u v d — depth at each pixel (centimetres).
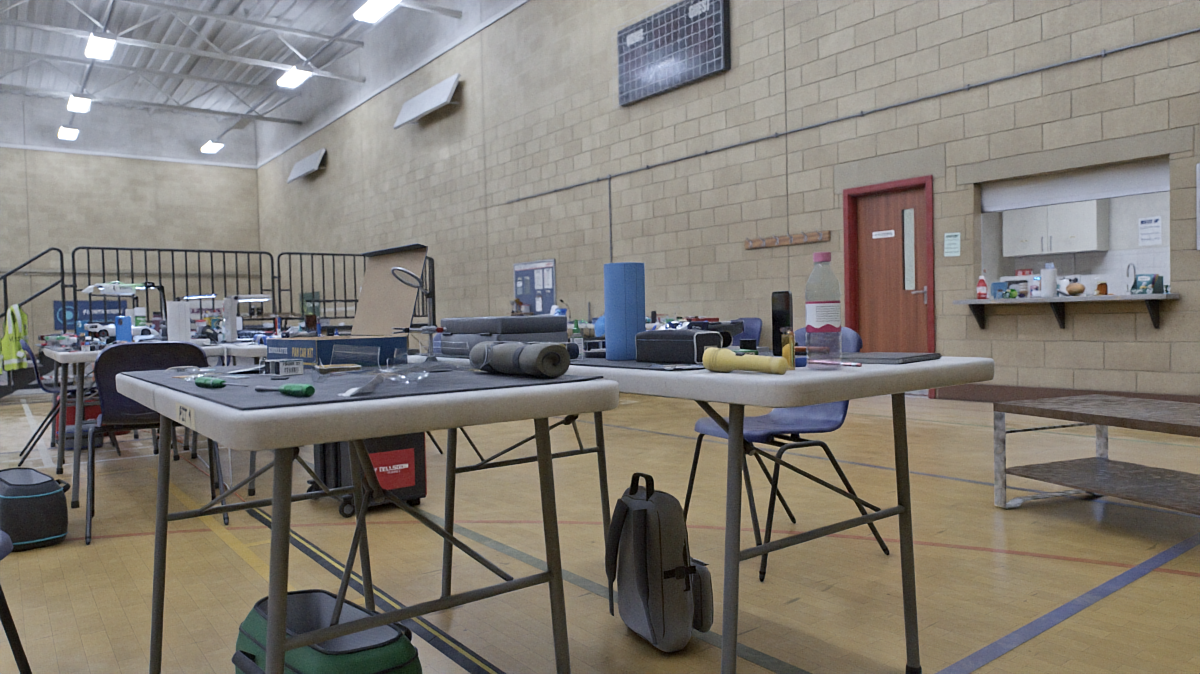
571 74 1191.6
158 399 139.3
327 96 2043.7
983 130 702.2
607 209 1134.1
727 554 145.4
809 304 145.5
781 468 432.7
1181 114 585.5
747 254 926.7
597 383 129.6
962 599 232.4
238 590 255.6
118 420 330.4
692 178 994.5
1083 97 637.3
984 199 719.8
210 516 355.1
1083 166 640.0
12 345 935.7
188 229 2482.5
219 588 258.0
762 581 251.7
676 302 1026.4
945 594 236.7
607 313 188.4
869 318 811.0
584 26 1161.6
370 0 1346.5
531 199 1291.9
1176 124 588.2
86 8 1651.5
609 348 188.2
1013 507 334.1
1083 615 218.2
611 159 1122.4
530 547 295.5
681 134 1007.6
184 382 148.8
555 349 135.7
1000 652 195.9
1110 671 184.6
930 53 738.9
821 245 843.6
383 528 327.7
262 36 1835.5
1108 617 216.4
